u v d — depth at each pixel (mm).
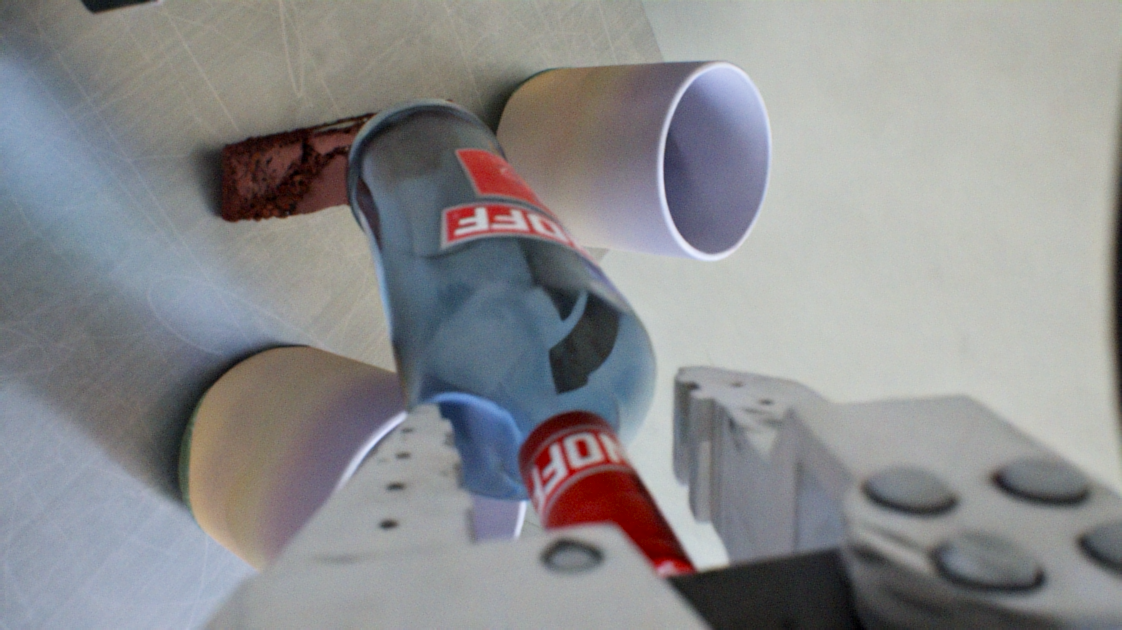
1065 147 421
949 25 411
